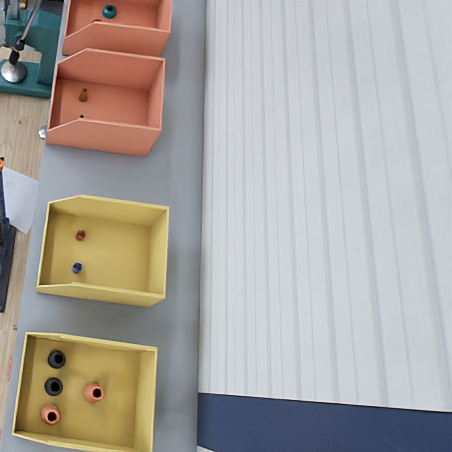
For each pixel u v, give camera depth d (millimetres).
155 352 580
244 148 610
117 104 787
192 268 703
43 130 1561
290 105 508
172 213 731
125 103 788
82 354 657
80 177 747
